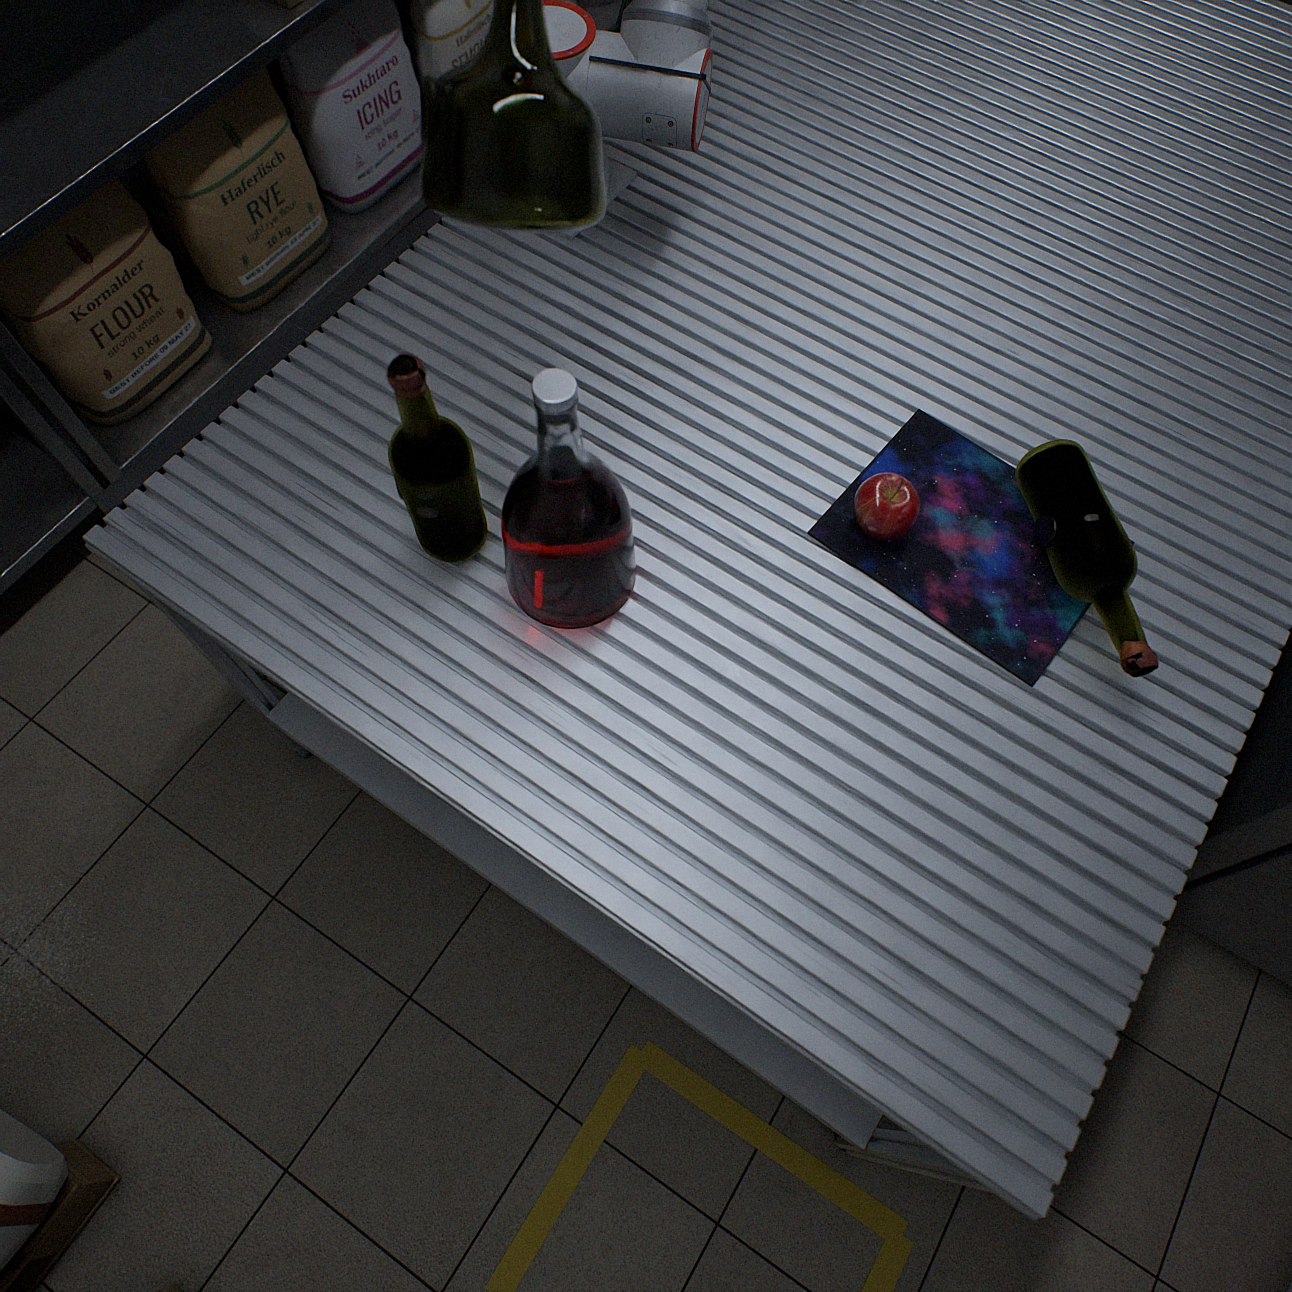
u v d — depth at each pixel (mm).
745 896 940
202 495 1121
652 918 916
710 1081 1534
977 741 1007
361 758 1514
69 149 1483
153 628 1855
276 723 1536
